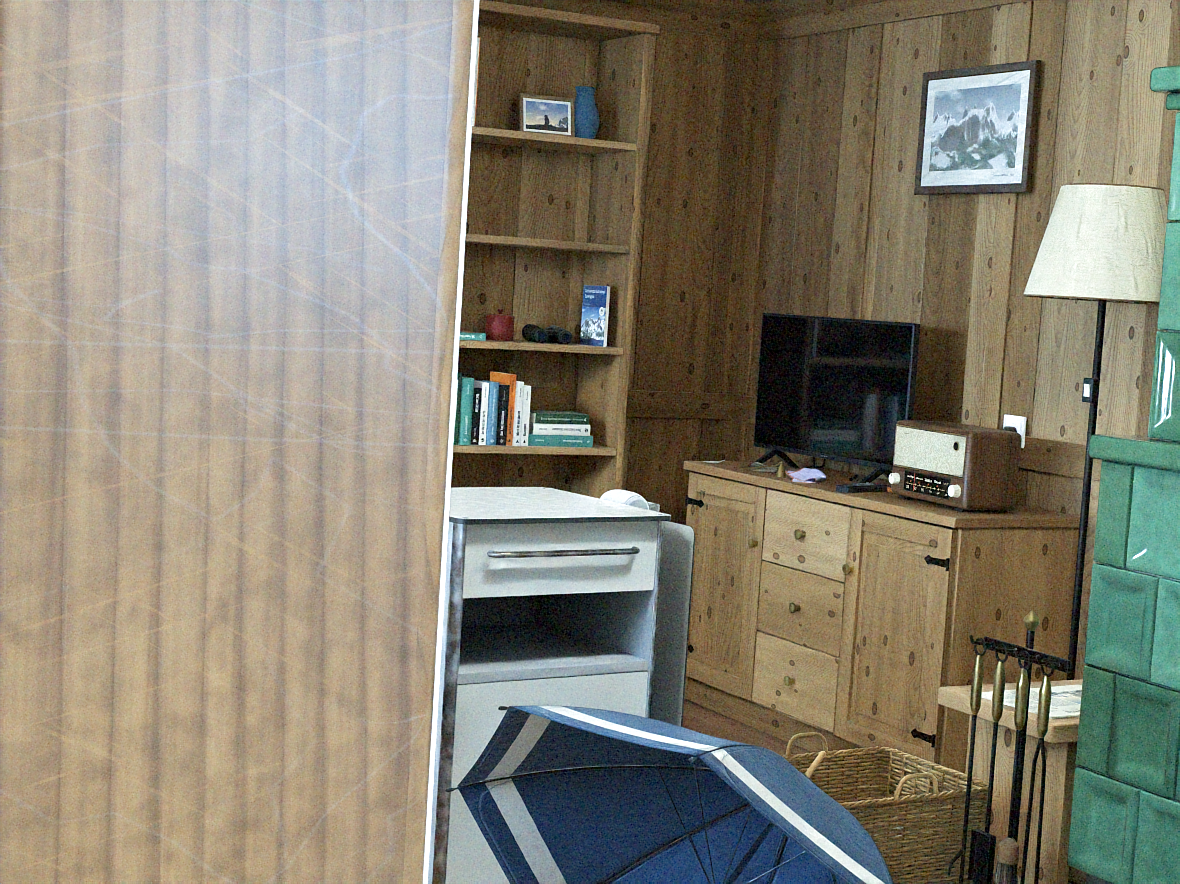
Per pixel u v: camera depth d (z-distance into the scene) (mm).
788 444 5896
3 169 179
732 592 5780
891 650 5085
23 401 182
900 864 3876
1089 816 3885
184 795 193
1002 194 5380
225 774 195
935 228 5658
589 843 3108
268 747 197
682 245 6449
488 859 3349
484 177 6080
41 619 185
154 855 192
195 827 194
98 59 182
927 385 5677
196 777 194
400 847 205
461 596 3254
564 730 2860
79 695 187
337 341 196
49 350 182
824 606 5355
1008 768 4128
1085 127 5104
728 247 6535
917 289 5727
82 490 185
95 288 184
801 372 5845
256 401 193
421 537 203
